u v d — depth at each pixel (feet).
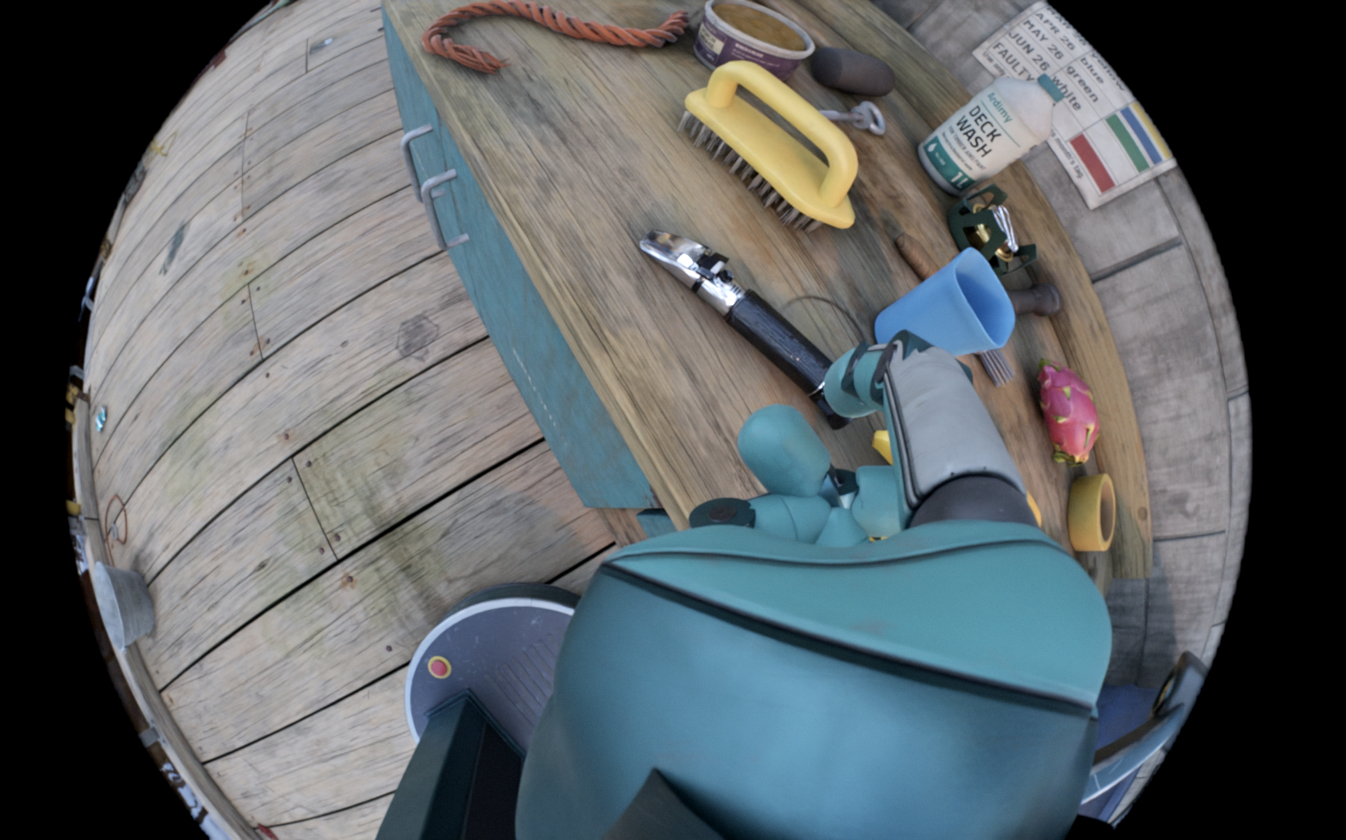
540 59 0.904
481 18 0.879
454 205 1.721
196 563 2.455
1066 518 1.244
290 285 3.057
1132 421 1.134
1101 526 1.215
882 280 1.070
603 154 0.902
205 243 2.699
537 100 0.881
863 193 1.115
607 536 3.586
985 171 1.064
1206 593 0.696
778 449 0.367
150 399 2.373
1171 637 0.997
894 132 1.256
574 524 3.532
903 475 0.197
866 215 1.099
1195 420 0.803
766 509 0.378
